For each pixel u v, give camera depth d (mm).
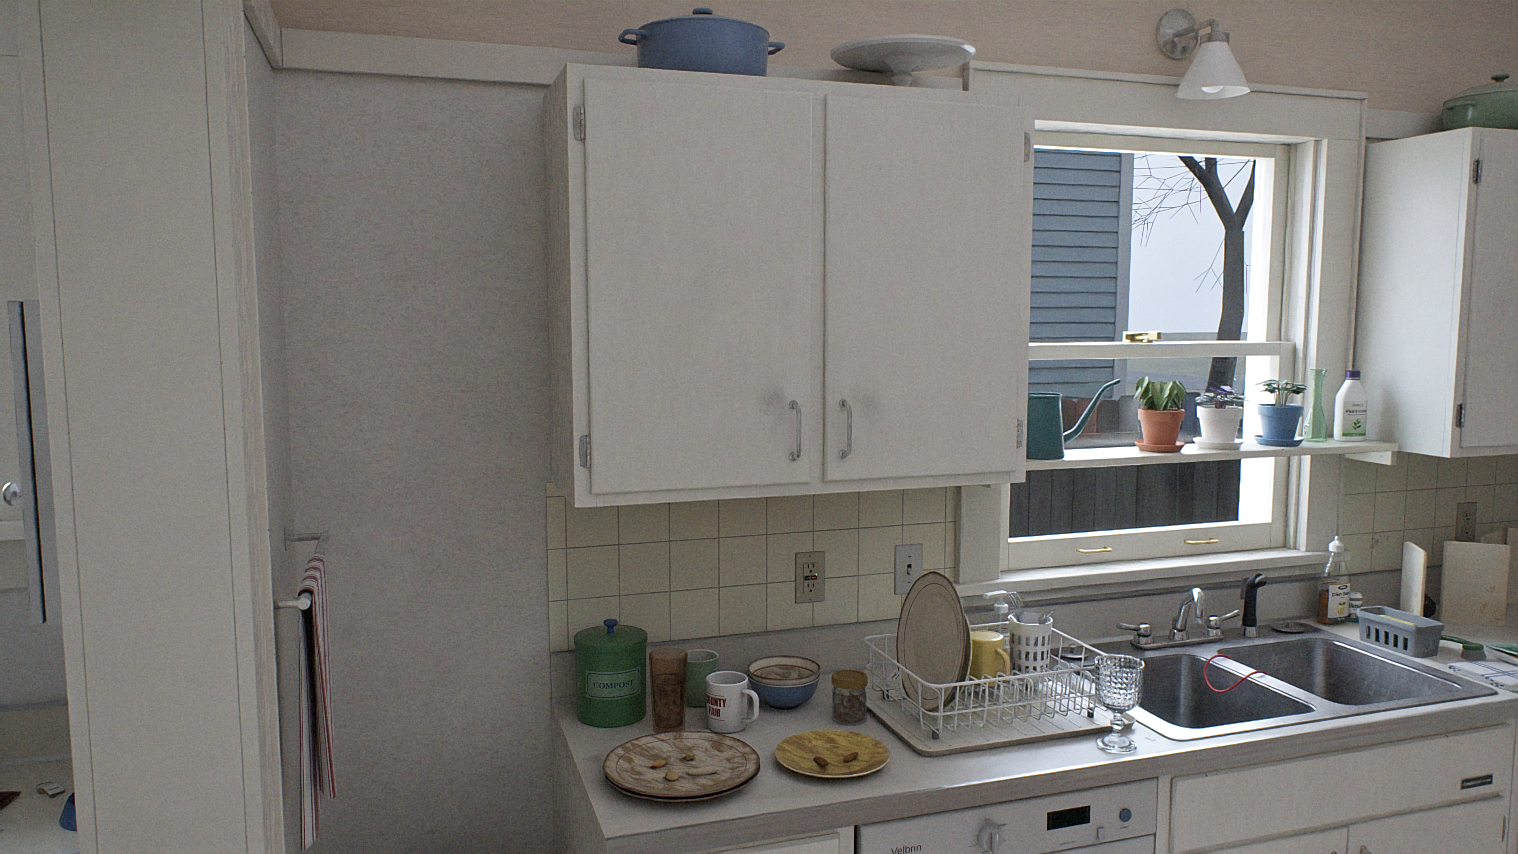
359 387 2075
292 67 1967
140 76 1226
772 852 1771
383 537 2117
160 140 1238
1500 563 2760
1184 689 2545
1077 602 2622
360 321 2064
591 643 2095
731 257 1947
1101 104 2501
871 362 2054
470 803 2224
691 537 2308
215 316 1274
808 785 1849
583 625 2254
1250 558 2750
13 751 1935
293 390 2039
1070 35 2480
